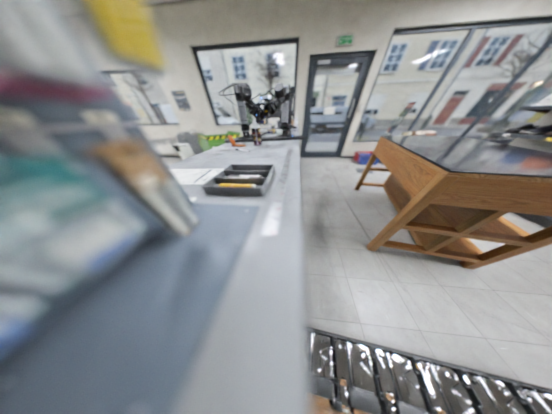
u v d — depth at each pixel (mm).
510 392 518
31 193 94
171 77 2846
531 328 756
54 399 127
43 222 101
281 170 652
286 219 344
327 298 902
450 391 523
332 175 2710
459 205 718
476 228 787
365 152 3510
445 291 921
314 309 853
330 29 2210
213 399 127
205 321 173
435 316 810
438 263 1091
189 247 273
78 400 126
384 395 514
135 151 146
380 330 764
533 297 880
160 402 124
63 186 107
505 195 630
